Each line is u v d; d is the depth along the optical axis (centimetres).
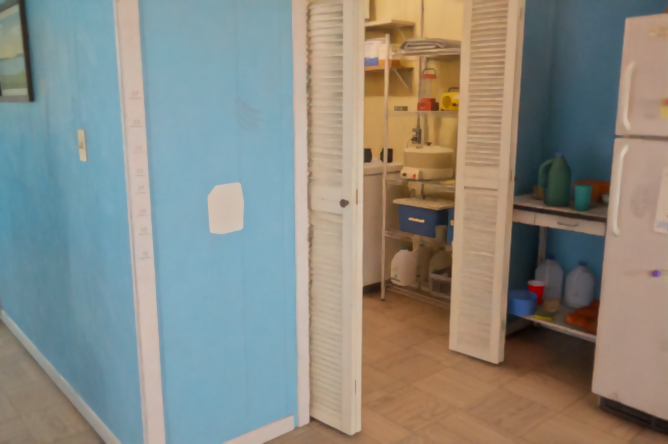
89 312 236.5
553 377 295.6
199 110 199.9
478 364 310.4
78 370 259.4
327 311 241.2
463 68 296.0
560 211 286.6
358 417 243.2
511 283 345.8
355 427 243.2
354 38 211.4
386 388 284.4
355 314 233.2
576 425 251.7
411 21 411.2
